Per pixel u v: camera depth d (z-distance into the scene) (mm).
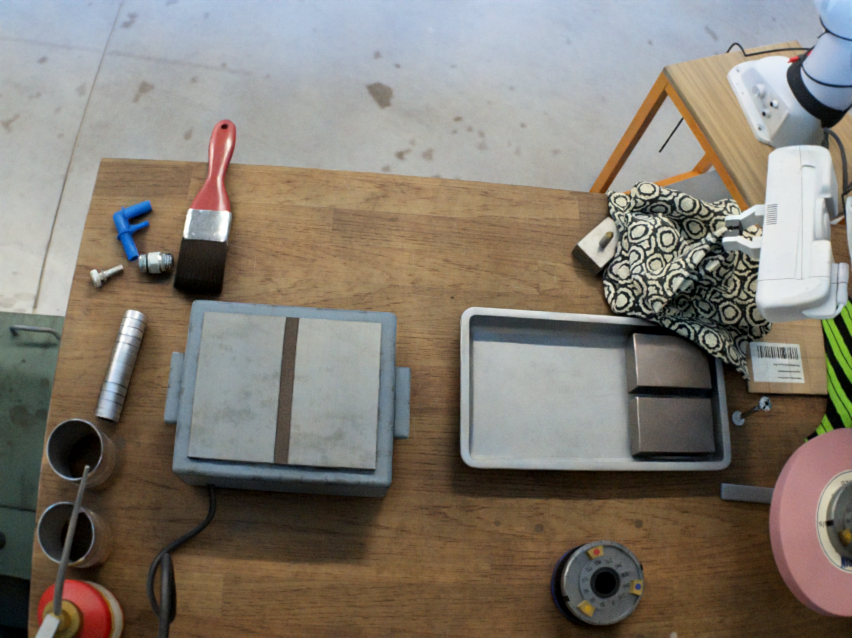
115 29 1938
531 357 807
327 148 1869
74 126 1801
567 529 744
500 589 713
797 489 671
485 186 885
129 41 1926
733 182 1211
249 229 823
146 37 1938
